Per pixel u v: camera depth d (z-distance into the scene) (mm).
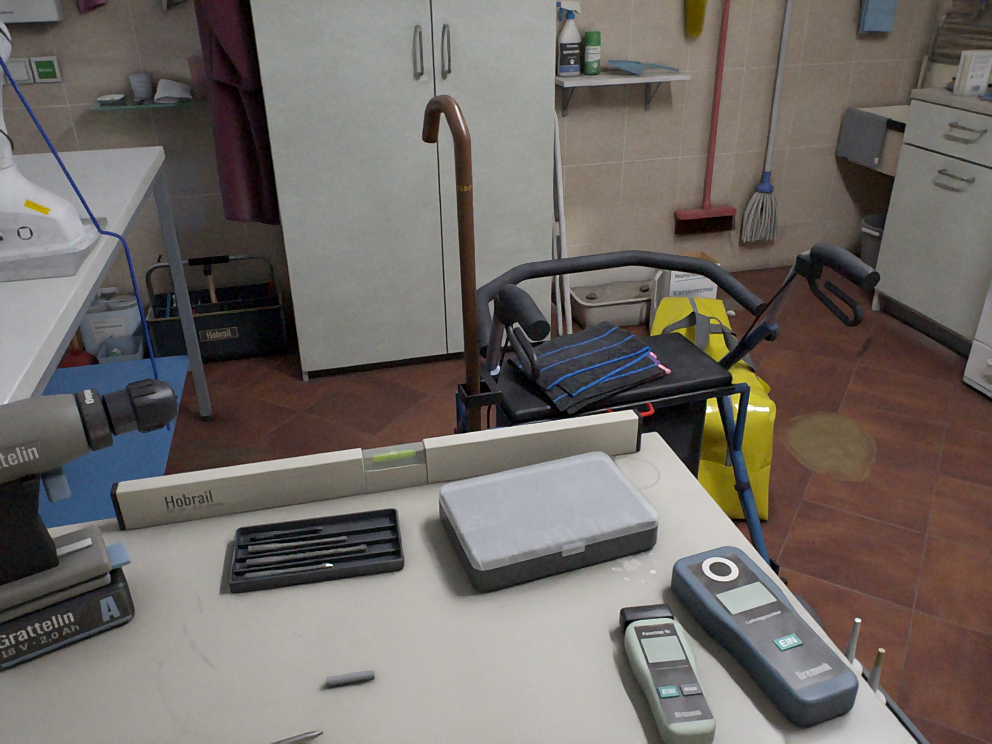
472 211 1146
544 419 1440
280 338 3000
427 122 1165
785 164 3538
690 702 636
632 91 3218
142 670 704
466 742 635
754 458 2021
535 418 1435
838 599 1851
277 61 2343
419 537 857
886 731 638
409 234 2673
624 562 817
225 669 703
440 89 2493
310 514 895
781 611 713
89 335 2976
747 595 730
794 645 676
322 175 2518
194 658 715
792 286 1391
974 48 3228
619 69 3166
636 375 1493
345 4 2322
